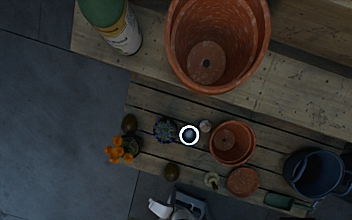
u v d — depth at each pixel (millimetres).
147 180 1856
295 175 889
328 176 835
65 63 1578
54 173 1870
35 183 1909
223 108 835
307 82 402
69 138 1762
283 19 313
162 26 382
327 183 829
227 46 365
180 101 832
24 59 1581
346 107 414
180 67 307
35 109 1696
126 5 276
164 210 725
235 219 1945
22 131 1759
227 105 831
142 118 859
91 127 1725
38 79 1622
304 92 408
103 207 1960
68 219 2018
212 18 321
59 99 1664
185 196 1741
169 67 404
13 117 1724
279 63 394
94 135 1745
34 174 1881
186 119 853
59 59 1571
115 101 1652
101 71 1586
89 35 392
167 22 261
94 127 1724
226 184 938
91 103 1664
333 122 424
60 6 1463
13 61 1588
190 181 940
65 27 1502
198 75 399
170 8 257
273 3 285
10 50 1565
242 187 931
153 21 381
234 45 344
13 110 1706
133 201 1928
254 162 900
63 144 1781
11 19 1500
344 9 257
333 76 397
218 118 847
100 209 1969
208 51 385
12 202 1982
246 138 764
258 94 413
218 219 1952
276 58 392
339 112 417
